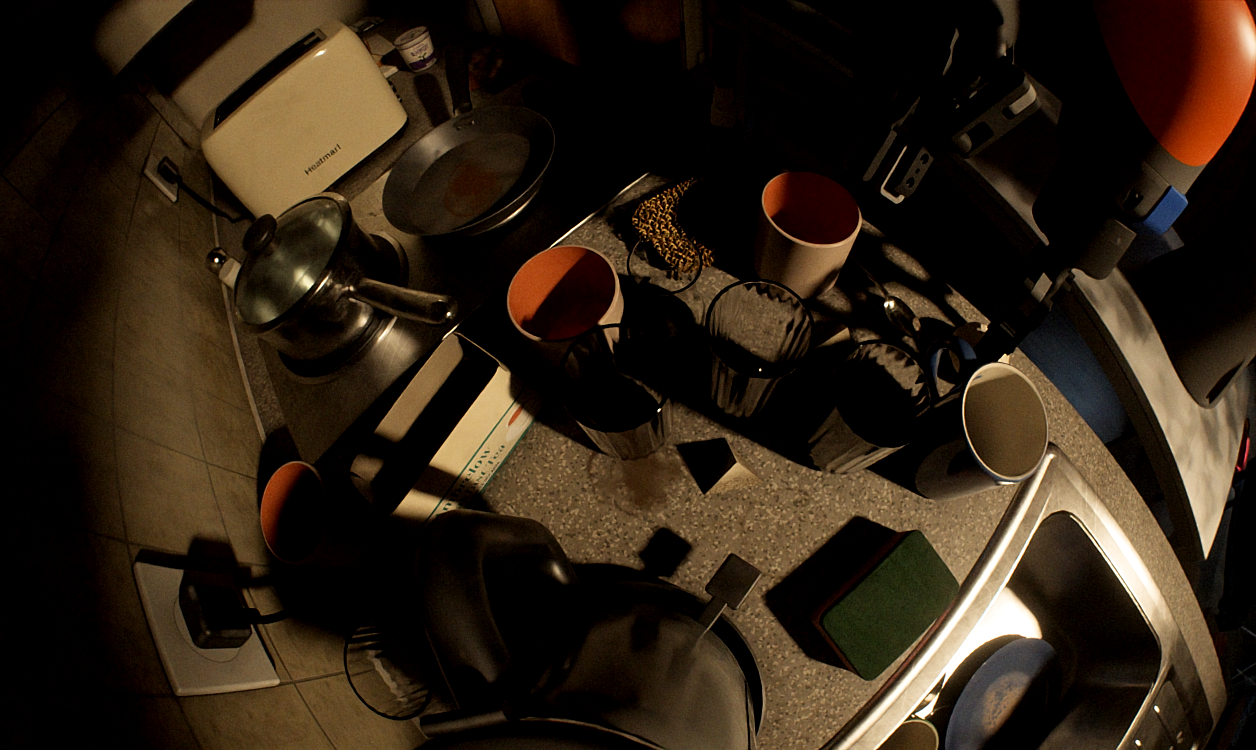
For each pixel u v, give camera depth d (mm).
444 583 124
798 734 236
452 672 112
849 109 1573
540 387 372
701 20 1747
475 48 646
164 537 184
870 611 240
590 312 393
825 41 545
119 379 215
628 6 1462
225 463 304
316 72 398
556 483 339
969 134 168
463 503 322
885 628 233
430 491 282
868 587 247
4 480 67
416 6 979
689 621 241
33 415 108
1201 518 183
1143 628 177
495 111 475
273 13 702
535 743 91
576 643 176
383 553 332
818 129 1676
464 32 690
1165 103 72
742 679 212
